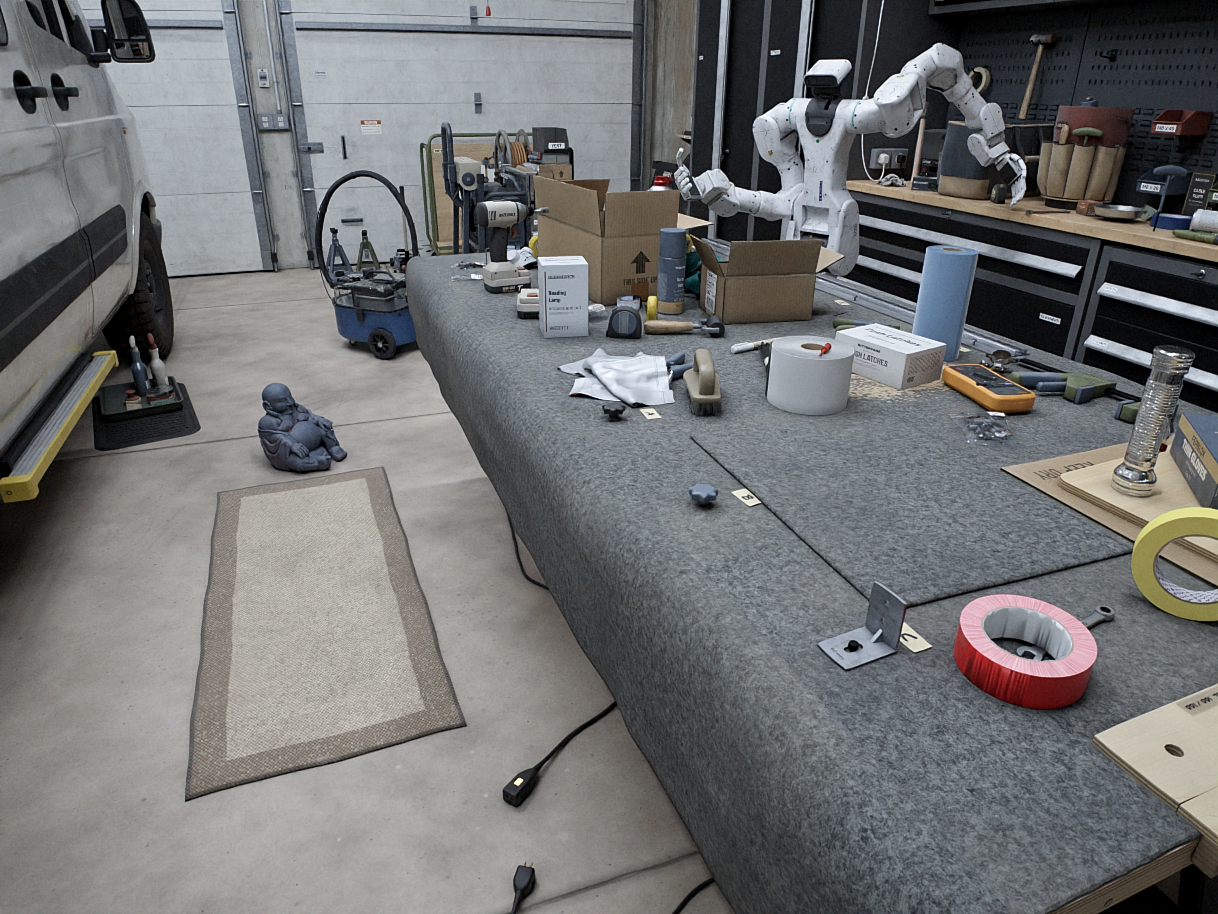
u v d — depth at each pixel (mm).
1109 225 2402
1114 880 542
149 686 1841
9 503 2648
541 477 1223
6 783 1566
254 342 4375
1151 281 2259
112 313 3244
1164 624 805
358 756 1660
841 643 772
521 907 1352
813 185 2647
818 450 1184
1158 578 816
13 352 1973
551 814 1533
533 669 1922
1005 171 2649
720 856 811
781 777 664
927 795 606
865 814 592
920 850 559
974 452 1196
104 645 1975
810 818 626
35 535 2459
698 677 796
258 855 1435
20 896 1340
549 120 6370
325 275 4308
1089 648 703
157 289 4209
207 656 1937
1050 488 1079
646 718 965
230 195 5778
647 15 6259
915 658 756
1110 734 652
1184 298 2175
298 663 1920
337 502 2674
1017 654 753
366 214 6170
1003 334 2805
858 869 575
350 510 2625
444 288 2139
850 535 956
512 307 1964
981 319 2891
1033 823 581
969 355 1647
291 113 5661
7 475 1998
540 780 1609
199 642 1994
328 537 2465
